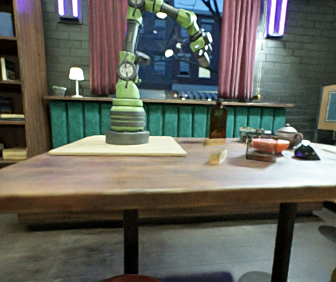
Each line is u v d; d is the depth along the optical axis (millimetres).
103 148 558
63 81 1656
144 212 1299
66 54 1627
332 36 1907
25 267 959
